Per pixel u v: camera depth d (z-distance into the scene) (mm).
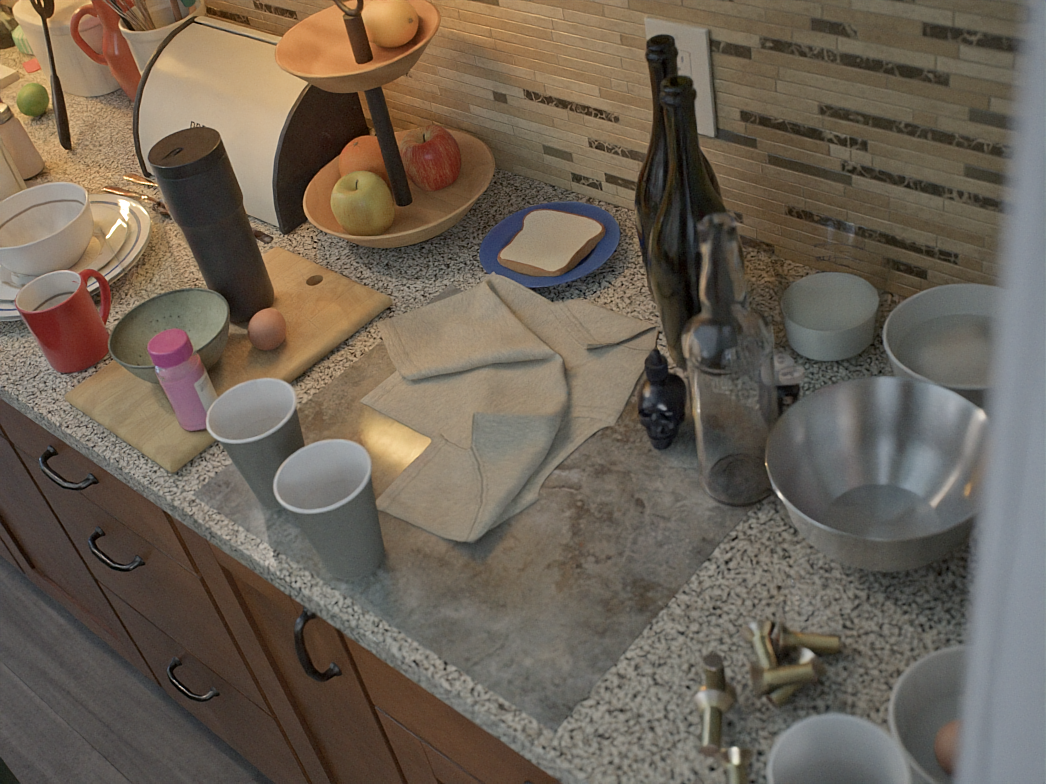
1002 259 1200
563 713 1013
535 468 1217
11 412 1641
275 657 1512
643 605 1079
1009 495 339
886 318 1295
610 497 1180
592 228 1476
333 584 1164
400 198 1573
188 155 1335
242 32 1719
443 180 1578
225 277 1423
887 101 1180
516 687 1040
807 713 973
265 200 1624
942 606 1022
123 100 2030
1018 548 343
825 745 859
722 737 971
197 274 1603
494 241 1503
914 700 941
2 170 1746
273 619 1413
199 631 1674
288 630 1398
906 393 1096
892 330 1188
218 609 1541
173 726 2233
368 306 1454
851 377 1240
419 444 1284
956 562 1052
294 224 1634
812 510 1106
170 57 1748
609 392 1285
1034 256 287
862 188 1263
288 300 1493
